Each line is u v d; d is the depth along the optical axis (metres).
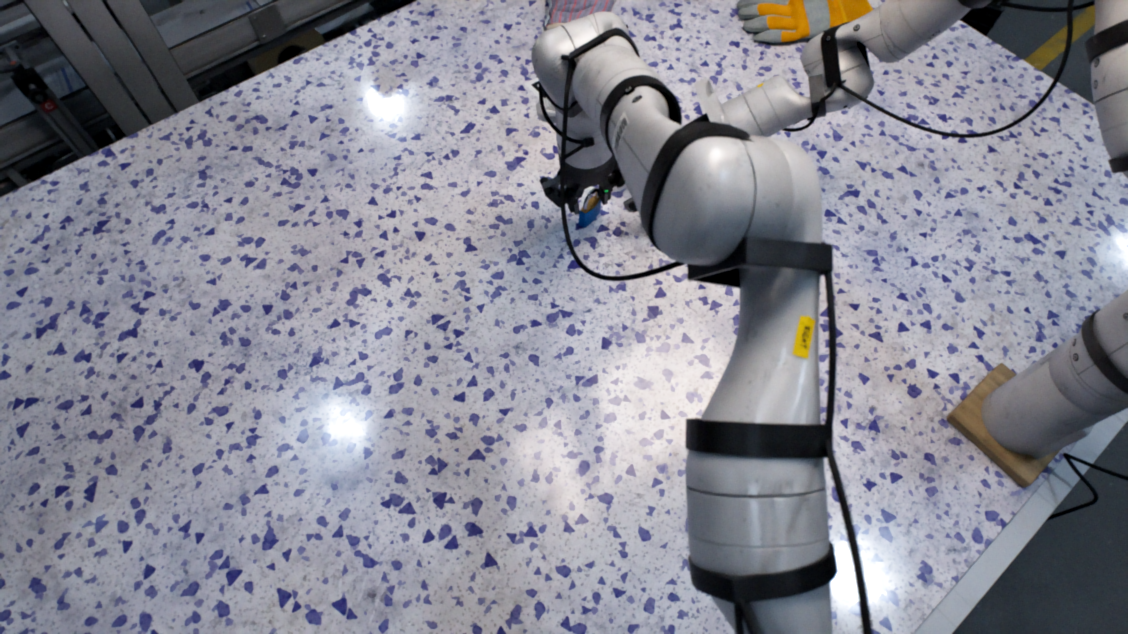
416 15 1.274
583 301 0.975
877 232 1.049
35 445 0.851
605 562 0.800
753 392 0.433
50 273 0.977
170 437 0.861
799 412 0.421
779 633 0.407
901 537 0.822
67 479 0.831
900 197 1.085
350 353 0.926
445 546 0.805
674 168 0.435
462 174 1.086
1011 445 0.853
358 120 1.138
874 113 1.177
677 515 0.829
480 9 1.287
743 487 0.412
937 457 0.873
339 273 0.989
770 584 0.402
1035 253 1.038
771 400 0.425
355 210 1.046
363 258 1.002
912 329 0.966
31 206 1.035
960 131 1.161
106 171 1.072
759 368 0.441
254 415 0.879
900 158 1.127
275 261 0.996
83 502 0.818
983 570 0.808
